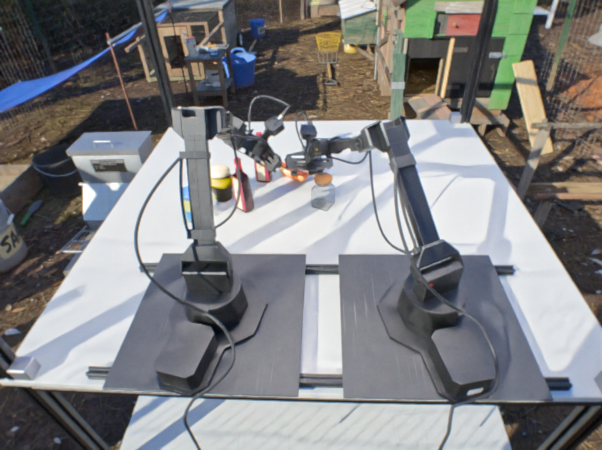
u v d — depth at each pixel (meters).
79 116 3.971
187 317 0.846
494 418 1.273
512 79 3.042
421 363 0.749
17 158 3.331
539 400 0.684
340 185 1.283
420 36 2.895
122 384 0.738
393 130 0.752
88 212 2.249
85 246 2.304
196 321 0.796
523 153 3.052
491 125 3.453
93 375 0.763
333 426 1.279
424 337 0.784
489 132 3.347
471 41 2.880
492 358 0.750
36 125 3.864
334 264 0.975
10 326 1.921
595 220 2.388
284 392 0.715
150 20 1.406
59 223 2.579
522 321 0.844
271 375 0.743
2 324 1.925
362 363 0.755
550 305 0.874
